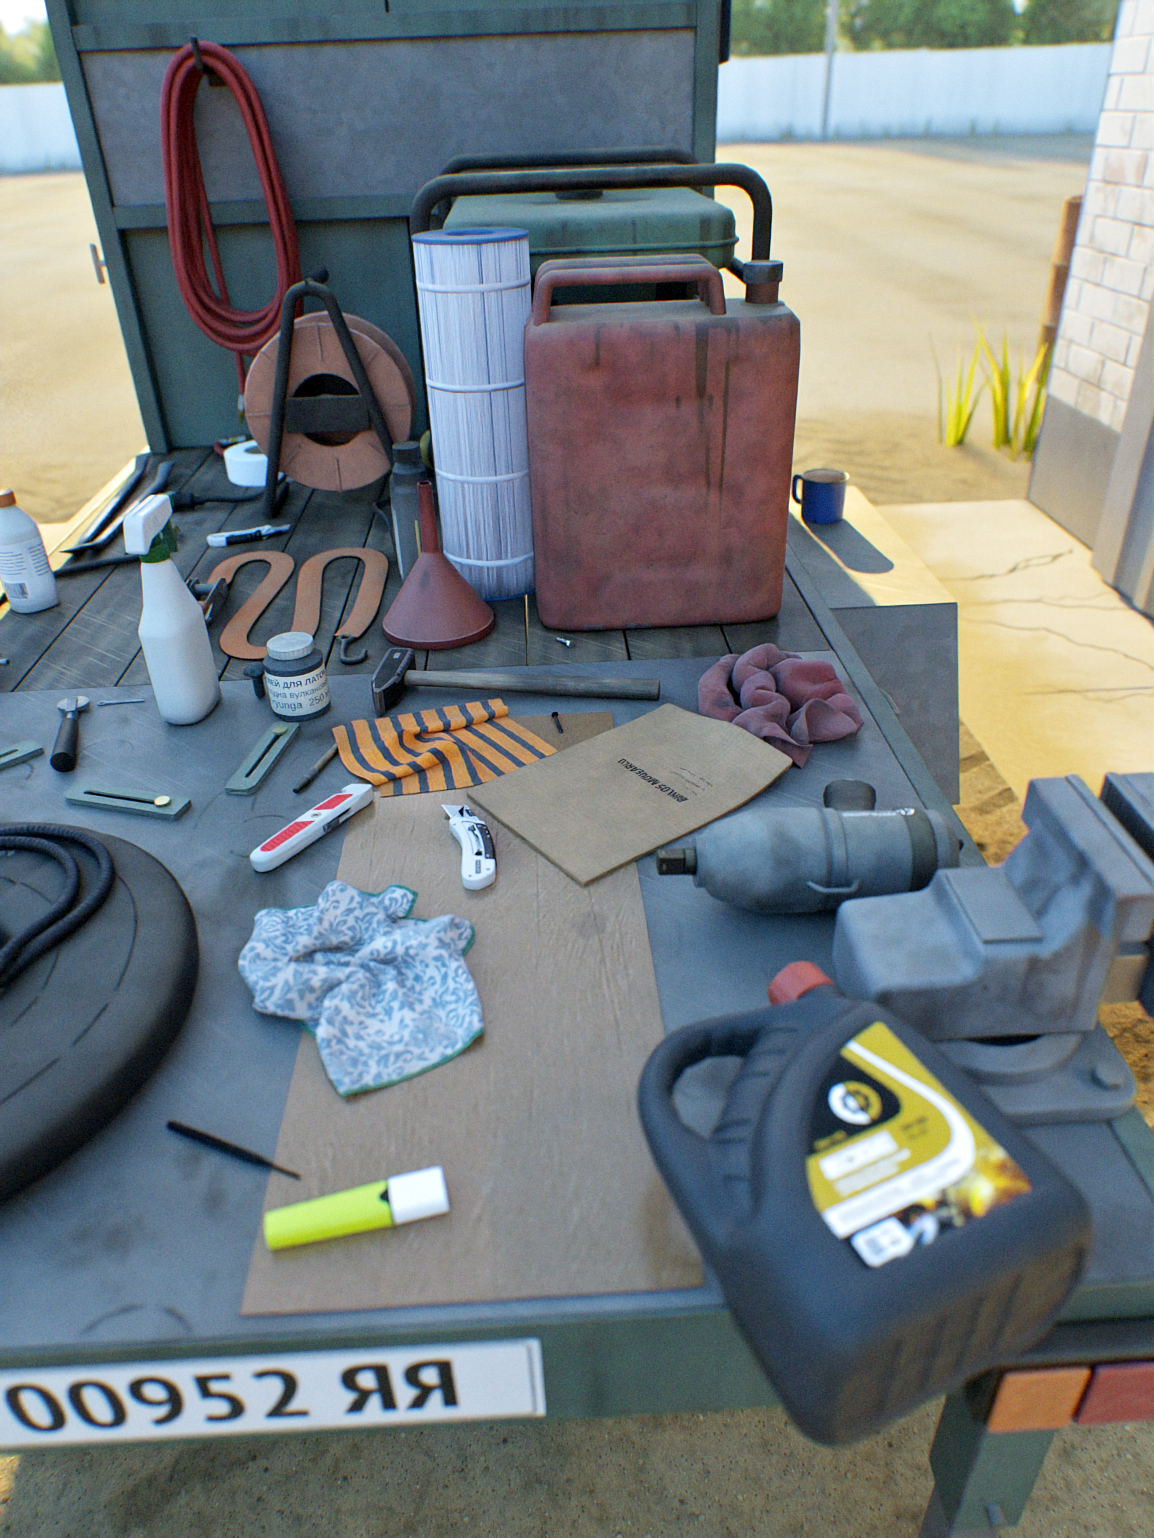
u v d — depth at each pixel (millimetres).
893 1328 538
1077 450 3787
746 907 971
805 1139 623
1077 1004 787
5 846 1017
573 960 948
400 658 1391
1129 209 3377
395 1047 862
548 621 1522
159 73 2032
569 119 2104
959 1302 553
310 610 1615
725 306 1330
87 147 2077
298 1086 836
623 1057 851
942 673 1720
